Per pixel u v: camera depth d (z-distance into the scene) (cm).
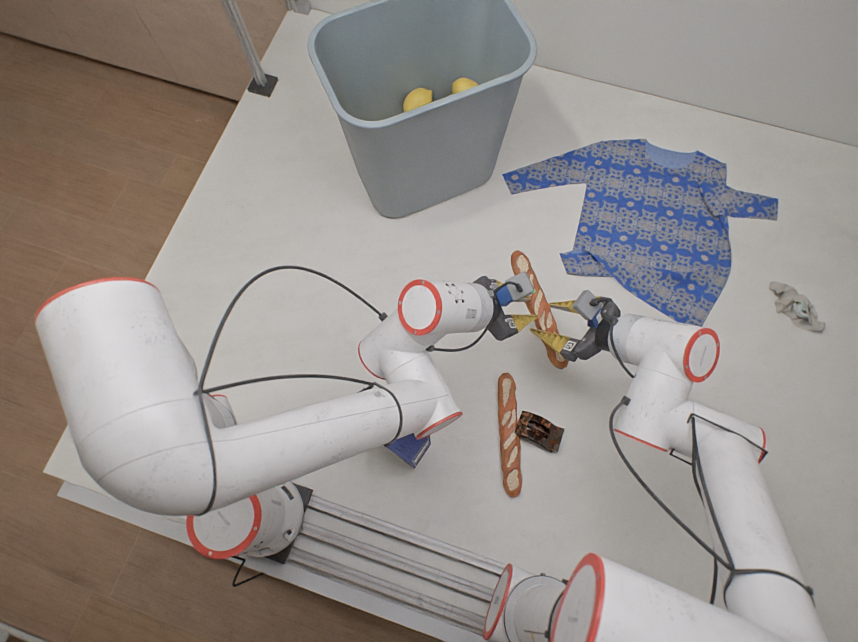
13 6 211.3
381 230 125.0
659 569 102.5
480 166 117.7
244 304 119.7
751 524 58.9
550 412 111.8
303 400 113.0
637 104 135.3
